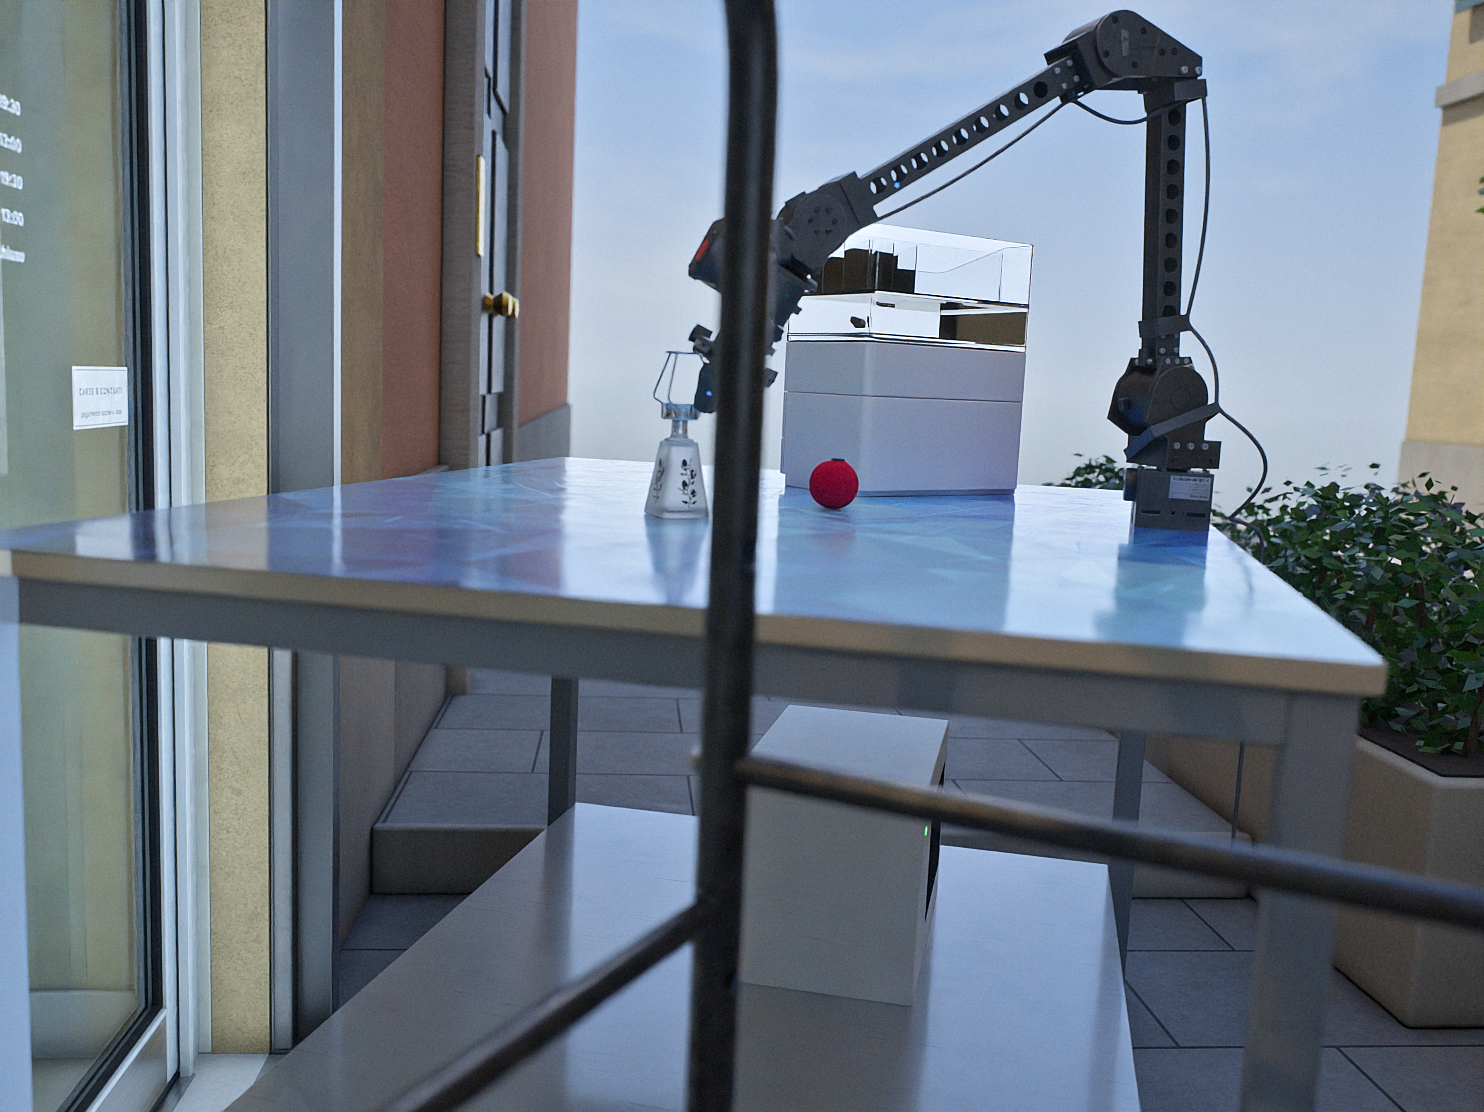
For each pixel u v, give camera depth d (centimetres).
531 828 250.8
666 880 202.5
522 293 587.5
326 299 181.1
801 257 134.6
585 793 274.4
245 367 177.0
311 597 91.9
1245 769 271.7
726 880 72.3
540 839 217.7
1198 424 150.4
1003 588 100.1
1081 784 297.1
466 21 328.7
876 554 116.9
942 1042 156.2
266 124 173.8
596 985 61.9
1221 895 266.4
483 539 114.7
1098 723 82.4
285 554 100.5
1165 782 301.6
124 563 94.8
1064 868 215.5
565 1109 138.3
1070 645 81.2
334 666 184.9
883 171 138.0
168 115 165.7
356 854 235.2
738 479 69.3
